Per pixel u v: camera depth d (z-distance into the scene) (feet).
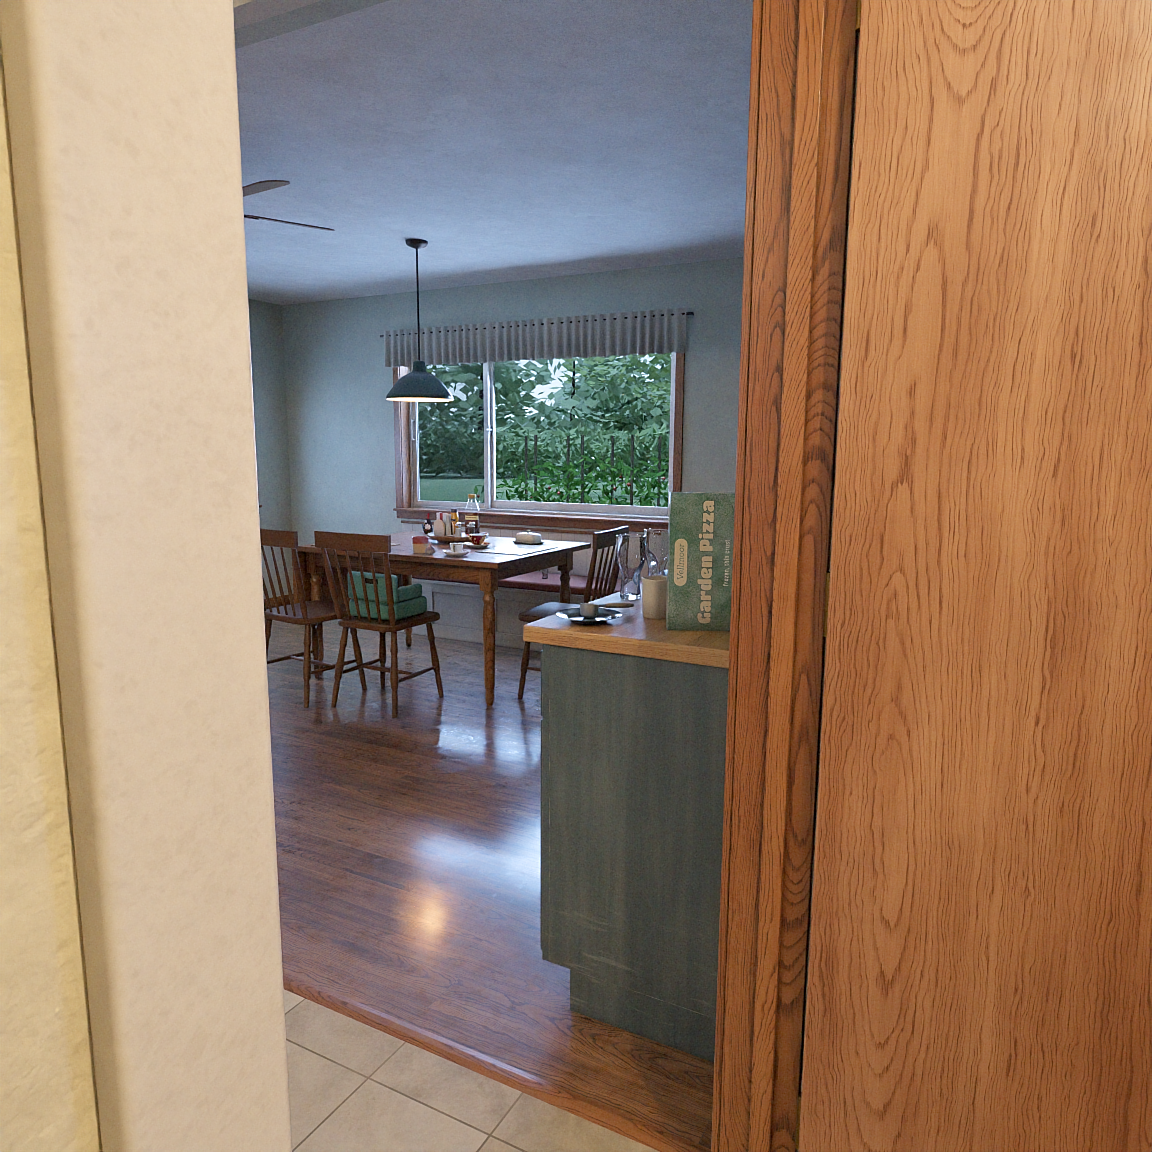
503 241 14.851
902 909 3.625
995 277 3.163
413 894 7.934
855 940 3.720
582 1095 5.478
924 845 3.553
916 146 3.196
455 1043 5.946
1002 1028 3.543
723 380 16.398
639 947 5.943
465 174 11.247
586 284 17.513
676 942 5.793
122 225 0.665
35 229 0.626
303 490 22.167
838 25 3.369
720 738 5.435
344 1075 5.637
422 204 12.642
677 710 5.555
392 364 19.849
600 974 6.134
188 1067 0.785
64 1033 0.728
